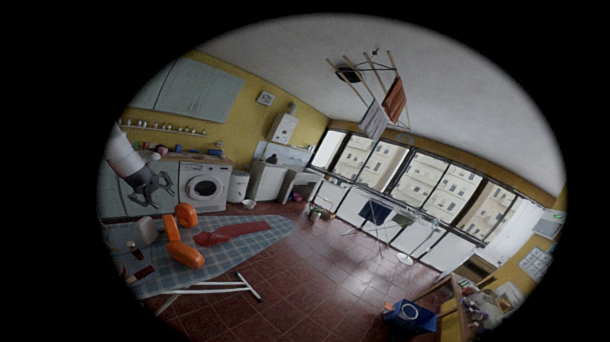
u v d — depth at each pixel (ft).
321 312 2.668
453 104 2.584
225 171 4.639
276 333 1.718
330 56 2.245
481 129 2.914
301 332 1.915
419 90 2.704
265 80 4.374
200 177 3.891
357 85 3.620
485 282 1.920
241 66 3.076
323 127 9.348
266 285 3.034
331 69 2.934
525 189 3.565
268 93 4.911
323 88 4.498
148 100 1.522
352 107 5.877
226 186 5.048
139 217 2.609
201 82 2.334
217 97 3.130
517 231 3.564
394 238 7.605
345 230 8.096
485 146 3.691
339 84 3.861
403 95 2.322
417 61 1.598
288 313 2.377
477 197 5.214
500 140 2.738
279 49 2.063
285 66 3.068
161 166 2.658
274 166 6.862
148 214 2.904
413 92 2.929
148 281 0.464
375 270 5.175
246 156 6.658
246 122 5.408
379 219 6.504
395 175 7.434
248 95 4.470
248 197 7.627
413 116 4.530
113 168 0.345
